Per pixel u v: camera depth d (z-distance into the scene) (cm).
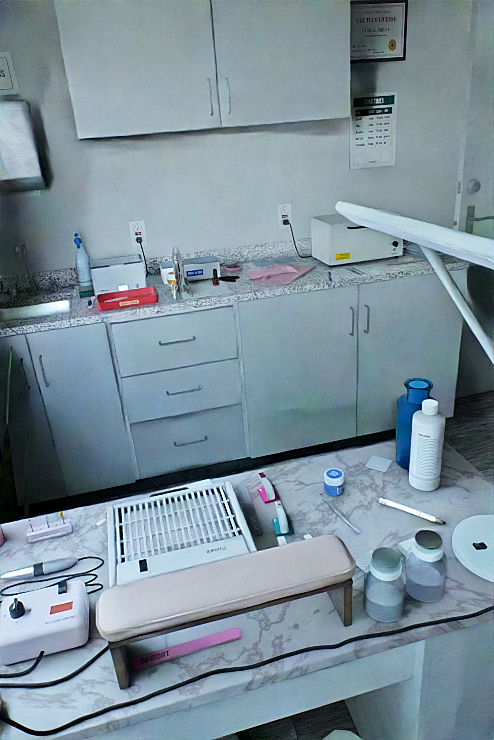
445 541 104.0
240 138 245.8
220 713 90.7
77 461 229.7
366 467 127.8
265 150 250.6
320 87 215.3
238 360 232.1
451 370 260.1
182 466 243.6
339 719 149.3
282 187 259.1
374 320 238.8
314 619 90.0
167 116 205.8
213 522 103.0
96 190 239.4
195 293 223.1
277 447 252.5
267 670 82.3
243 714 92.3
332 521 111.6
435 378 259.6
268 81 209.8
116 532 105.7
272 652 85.0
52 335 206.3
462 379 303.5
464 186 257.8
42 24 211.4
